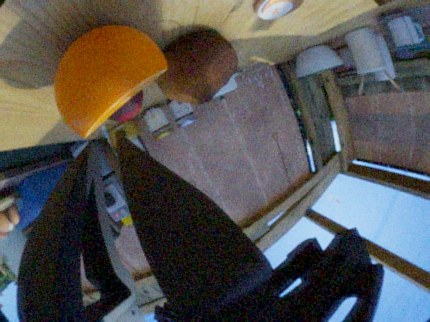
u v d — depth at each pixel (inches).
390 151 23.46
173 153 24.87
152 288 26.01
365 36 8.91
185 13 4.14
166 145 24.31
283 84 28.93
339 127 32.61
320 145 33.99
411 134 15.80
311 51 16.58
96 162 2.23
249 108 27.51
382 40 9.85
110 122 12.68
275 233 32.50
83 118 2.53
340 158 36.53
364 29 8.42
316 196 35.13
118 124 14.99
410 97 13.06
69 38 2.08
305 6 5.14
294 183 34.09
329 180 36.10
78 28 2.02
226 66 7.55
